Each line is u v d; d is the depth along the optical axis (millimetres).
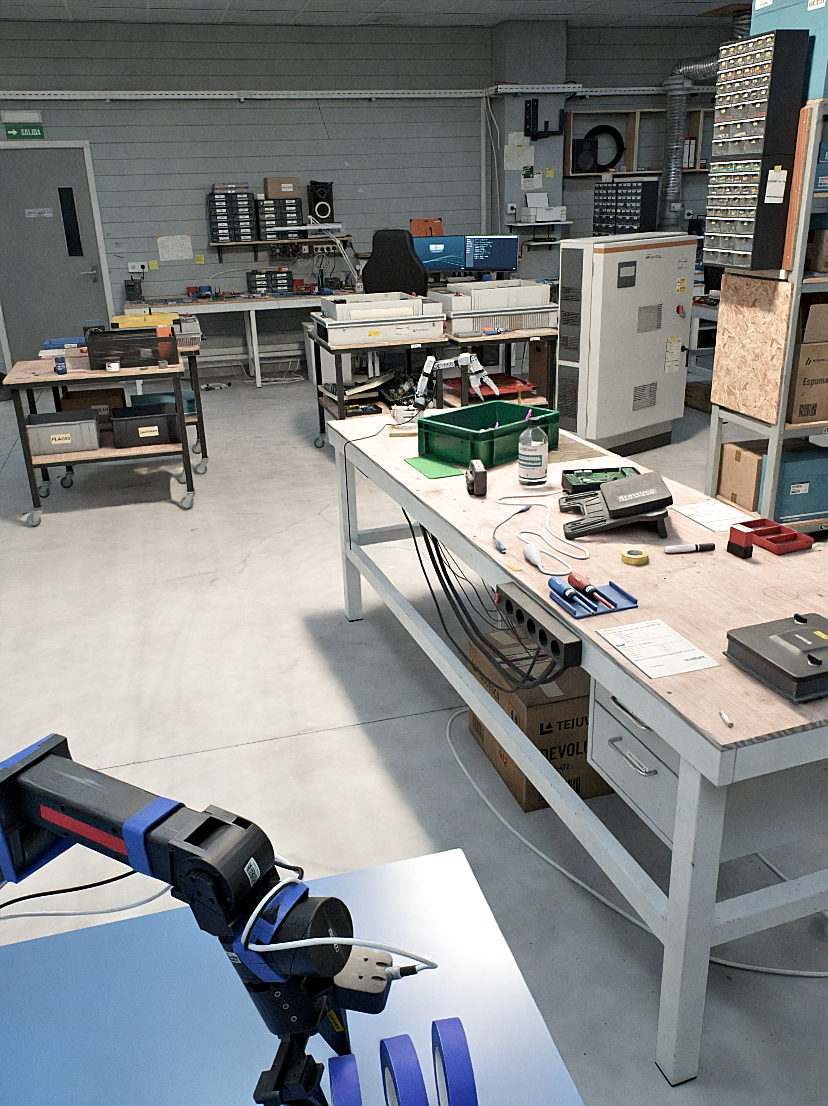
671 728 1612
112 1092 979
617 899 2308
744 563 2168
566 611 1954
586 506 2481
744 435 6396
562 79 8593
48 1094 980
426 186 8969
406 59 8537
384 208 8935
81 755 2974
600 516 2380
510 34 8340
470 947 1147
